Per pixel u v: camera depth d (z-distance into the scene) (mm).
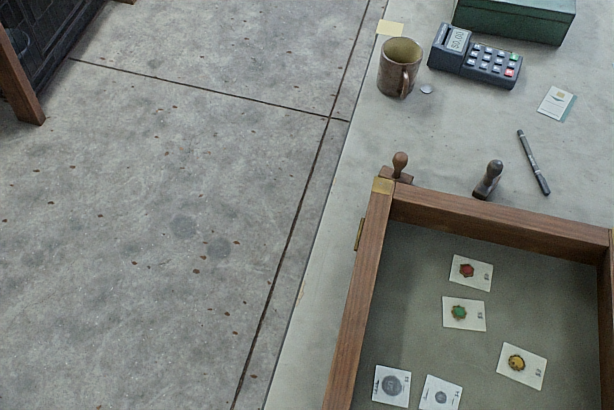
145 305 1740
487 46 1270
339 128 2154
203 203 1950
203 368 1639
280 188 1994
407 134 1169
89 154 2053
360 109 1204
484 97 1232
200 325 1710
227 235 1883
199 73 2294
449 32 1262
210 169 2031
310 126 2156
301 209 1948
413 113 1202
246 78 2286
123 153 2060
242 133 2128
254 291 1775
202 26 2450
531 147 1158
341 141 2119
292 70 2318
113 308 1732
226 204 1951
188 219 1913
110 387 1603
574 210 1076
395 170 1068
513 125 1190
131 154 2058
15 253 1826
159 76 2278
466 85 1251
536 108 1218
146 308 1735
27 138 2086
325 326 936
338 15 2514
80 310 1726
